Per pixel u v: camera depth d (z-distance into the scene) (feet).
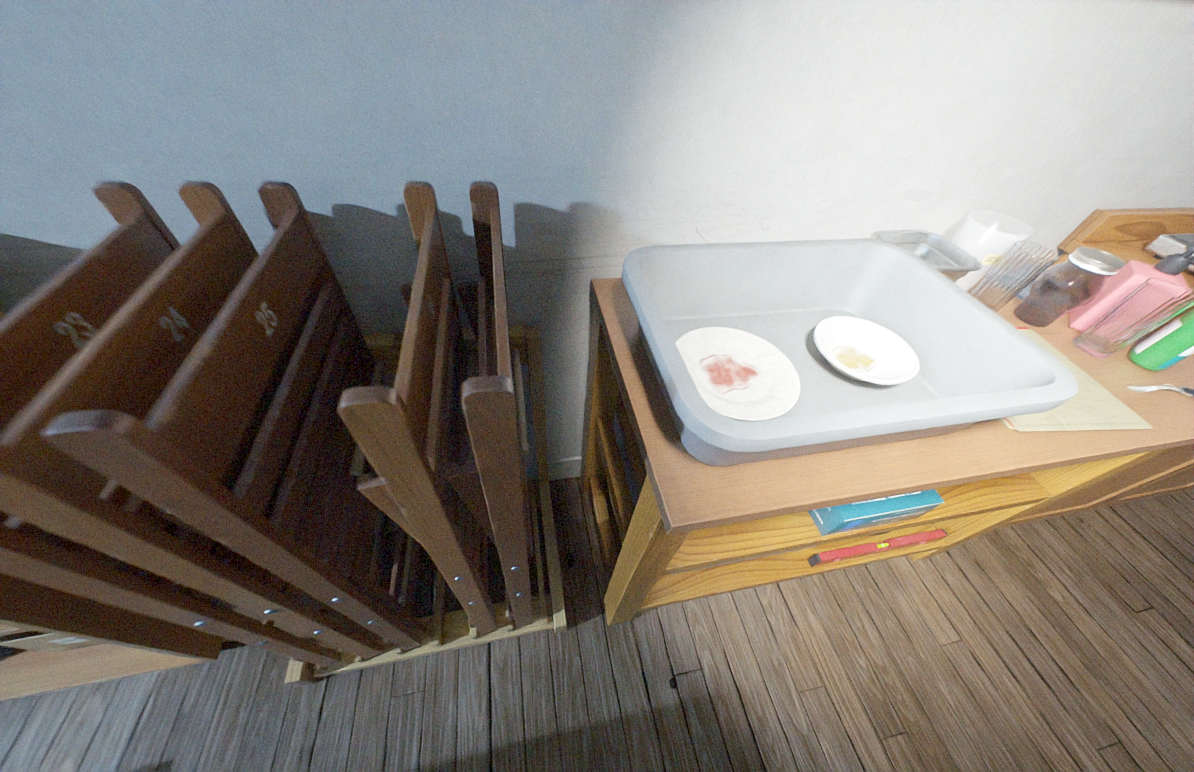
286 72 1.642
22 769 2.862
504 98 1.850
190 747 2.999
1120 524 4.876
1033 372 1.741
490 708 3.279
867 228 2.829
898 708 3.481
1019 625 4.012
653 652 3.625
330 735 3.100
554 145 2.040
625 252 2.598
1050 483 3.135
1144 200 3.144
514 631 3.556
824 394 2.058
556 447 4.253
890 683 3.600
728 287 2.323
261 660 3.378
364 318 2.598
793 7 1.800
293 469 1.664
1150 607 4.229
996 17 1.984
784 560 3.749
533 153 2.049
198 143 1.761
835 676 3.605
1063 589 4.288
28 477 1.002
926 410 1.460
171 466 1.061
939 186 2.677
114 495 1.324
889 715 3.444
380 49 1.644
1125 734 3.477
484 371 1.802
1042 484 3.185
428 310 1.593
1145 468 3.553
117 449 0.967
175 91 1.622
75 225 1.905
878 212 2.742
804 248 2.251
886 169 2.505
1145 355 2.394
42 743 2.956
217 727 3.083
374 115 1.805
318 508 1.883
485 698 3.319
